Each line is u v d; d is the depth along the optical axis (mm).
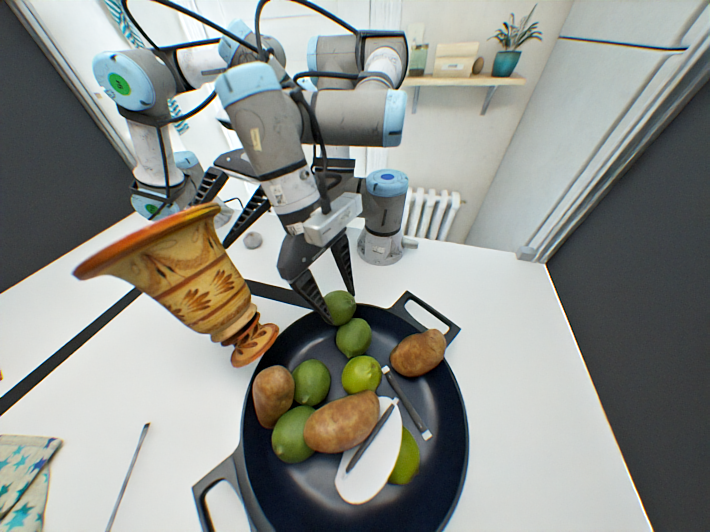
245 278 563
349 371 339
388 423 291
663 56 437
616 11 566
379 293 514
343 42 383
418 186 1374
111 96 371
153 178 484
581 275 435
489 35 875
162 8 1095
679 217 297
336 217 252
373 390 332
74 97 617
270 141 229
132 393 390
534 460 310
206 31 1112
